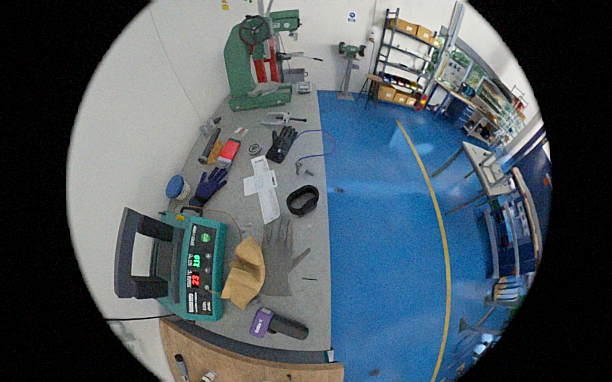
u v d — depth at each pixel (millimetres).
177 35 229
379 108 2305
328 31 1446
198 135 676
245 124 674
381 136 1895
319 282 345
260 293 302
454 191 1434
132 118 216
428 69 3128
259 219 436
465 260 947
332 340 767
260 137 615
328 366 205
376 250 1173
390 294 950
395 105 2437
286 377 167
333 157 1689
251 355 248
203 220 338
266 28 372
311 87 824
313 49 1786
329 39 1590
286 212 447
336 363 216
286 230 406
